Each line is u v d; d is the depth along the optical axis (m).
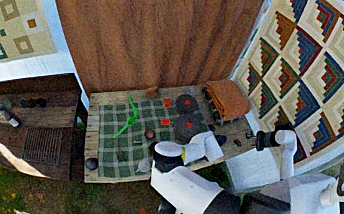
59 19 0.663
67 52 0.840
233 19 0.781
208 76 1.174
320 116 0.396
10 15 0.457
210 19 0.773
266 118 0.809
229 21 0.798
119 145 0.778
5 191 0.670
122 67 0.945
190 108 0.926
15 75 0.828
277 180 0.662
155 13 0.696
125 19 0.694
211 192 0.194
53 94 0.880
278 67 0.699
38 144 0.615
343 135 0.230
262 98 0.858
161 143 0.372
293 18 0.523
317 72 0.423
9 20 0.472
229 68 1.183
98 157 0.707
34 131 0.662
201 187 0.211
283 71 0.665
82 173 0.771
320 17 0.343
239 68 1.089
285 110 0.647
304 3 0.417
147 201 1.071
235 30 0.879
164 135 0.854
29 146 0.588
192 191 0.208
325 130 0.351
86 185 1.093
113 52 0.858
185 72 1.126
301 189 0.126
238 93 0.955
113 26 0.712
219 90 0.959
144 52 0.911
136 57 0.912
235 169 1.199
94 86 1.065
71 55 0.788
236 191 1.060
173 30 0.821
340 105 0.277
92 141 0.769
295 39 0.543
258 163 0.907
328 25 0.307
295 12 0.495
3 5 0.392
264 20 0.752
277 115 0.711
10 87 0.751
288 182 0.171
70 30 0.679
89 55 0.810
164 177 0.262
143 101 1.017
